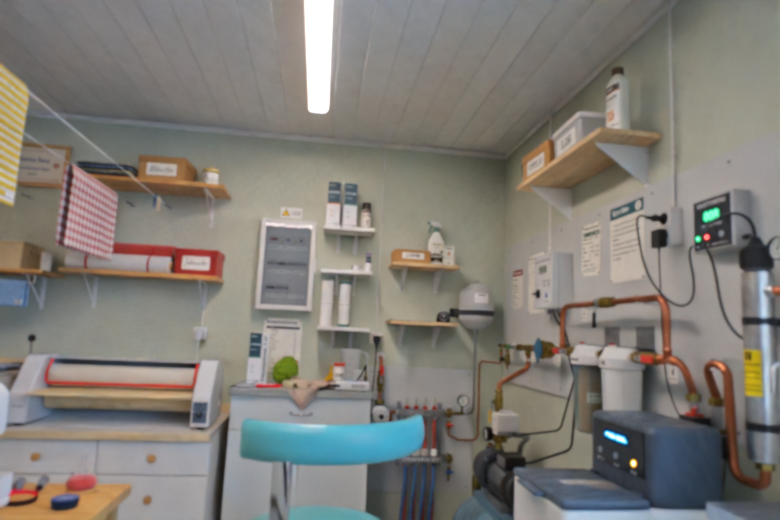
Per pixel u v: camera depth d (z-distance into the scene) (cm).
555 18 188.1
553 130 261.9
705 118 155.8
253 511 244.5
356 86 247.5
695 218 147.2
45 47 225.0
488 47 209.0
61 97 275.2
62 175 291.1
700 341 149.8
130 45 220.1
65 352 281.6
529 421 268.5
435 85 242.8
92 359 254.4
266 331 296.5
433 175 321.3
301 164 311.1
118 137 298.9
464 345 311.2
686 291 156.9
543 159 223.5
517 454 226.1
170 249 281.4
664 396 163.8
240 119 293.5
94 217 241.4
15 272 261.2
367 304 306.4
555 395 241.5
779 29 131.7
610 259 199.0
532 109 263.5
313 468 250.3
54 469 222.0
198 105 277.4
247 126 303.6
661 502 120.3
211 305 294.6
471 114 272.8
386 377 301.5
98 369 246.8
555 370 239.3
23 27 210.2
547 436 247.0
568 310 230.5
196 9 192.7
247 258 300.4
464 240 319.0
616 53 205.0
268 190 306.7
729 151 143.5
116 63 236.2
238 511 243.6
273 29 203.3
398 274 311.0
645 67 187.6
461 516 237.9
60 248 287.6
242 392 248.3
